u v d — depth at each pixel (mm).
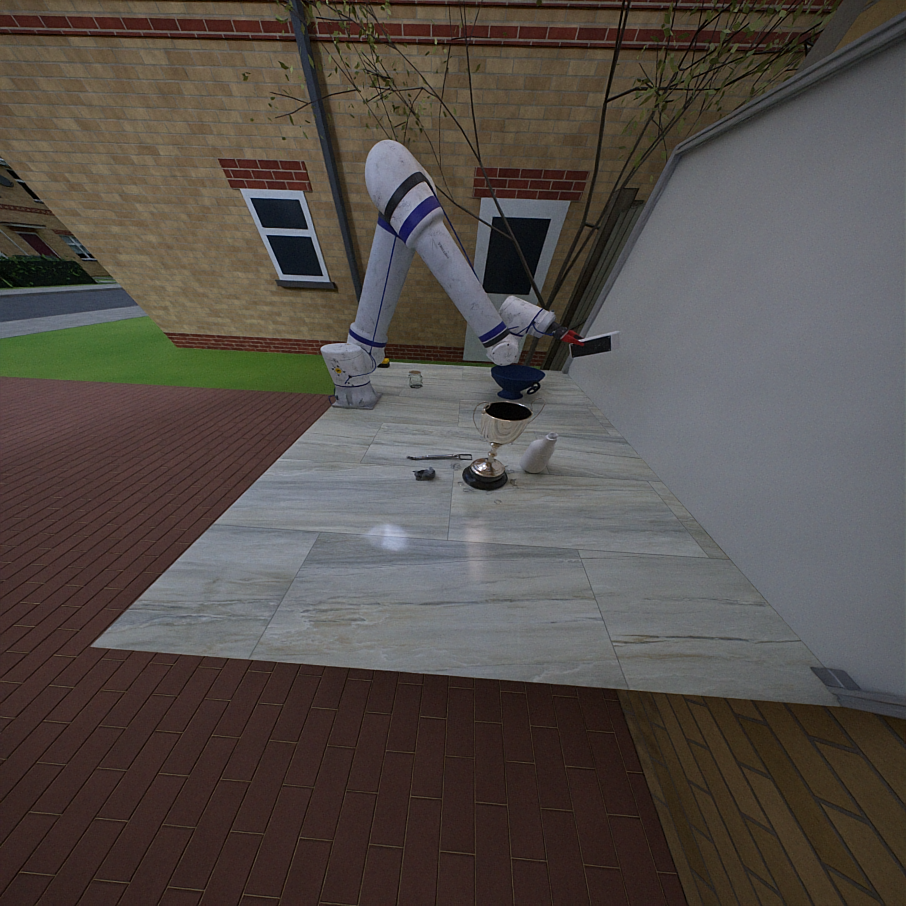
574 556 571
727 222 671
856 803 409
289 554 551
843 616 410
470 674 400
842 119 474
